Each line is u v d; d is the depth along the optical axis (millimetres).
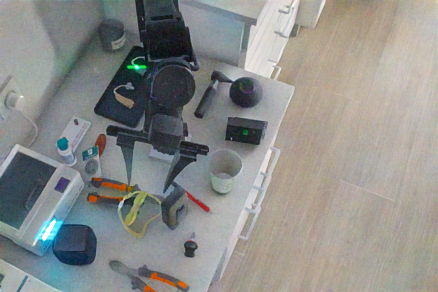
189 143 842
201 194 1241
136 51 1459
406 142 2082
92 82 1425
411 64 2263
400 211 1945
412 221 1922
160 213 1227
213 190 1244
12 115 1261
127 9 1437
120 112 1366
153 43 775
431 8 2411
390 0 2452
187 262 1165
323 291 1828
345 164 2058
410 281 1816
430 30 2347
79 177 1211
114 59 1458
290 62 2318
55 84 1405
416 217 1928
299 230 1944
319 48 2343
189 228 1203
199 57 1437
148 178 1273
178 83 732
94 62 1458
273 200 2010
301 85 2254
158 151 1287
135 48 1461
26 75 1251
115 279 1159
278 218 1974
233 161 1194
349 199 1986
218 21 1306
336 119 2159
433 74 2229
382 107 2169
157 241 1194
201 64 1425
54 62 1354
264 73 1915
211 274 1148
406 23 2377
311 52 2336
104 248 1196
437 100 2165
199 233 1195
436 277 1814
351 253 1885
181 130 745
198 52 1458
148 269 1148
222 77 1366
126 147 809
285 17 1879
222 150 1173
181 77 730
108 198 1227
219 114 1344
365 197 1984
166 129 739
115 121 1351
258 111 1339
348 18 2416
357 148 2087
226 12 1258
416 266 1840
